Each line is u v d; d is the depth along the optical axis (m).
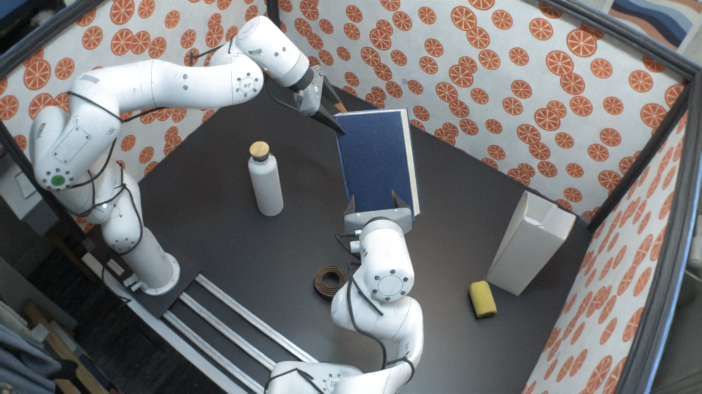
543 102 1.171
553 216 1.251
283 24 1.576
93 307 2.111
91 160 0.710
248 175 1.438
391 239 0.727
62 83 0.991
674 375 1.610
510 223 1.292
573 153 1.221
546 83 1.124
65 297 2.130
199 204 1.378
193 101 0.760
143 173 1.419
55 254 2.263
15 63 0.820
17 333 1.042
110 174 0.934
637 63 0.917
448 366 1.123
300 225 1.343
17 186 1.600
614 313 0.752
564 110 1.145
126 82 0.720
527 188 1.424
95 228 1.325
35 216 1.580
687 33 1.164
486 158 1.455
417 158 1.481
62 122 0.733
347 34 1.434
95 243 1.296
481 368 1.118
